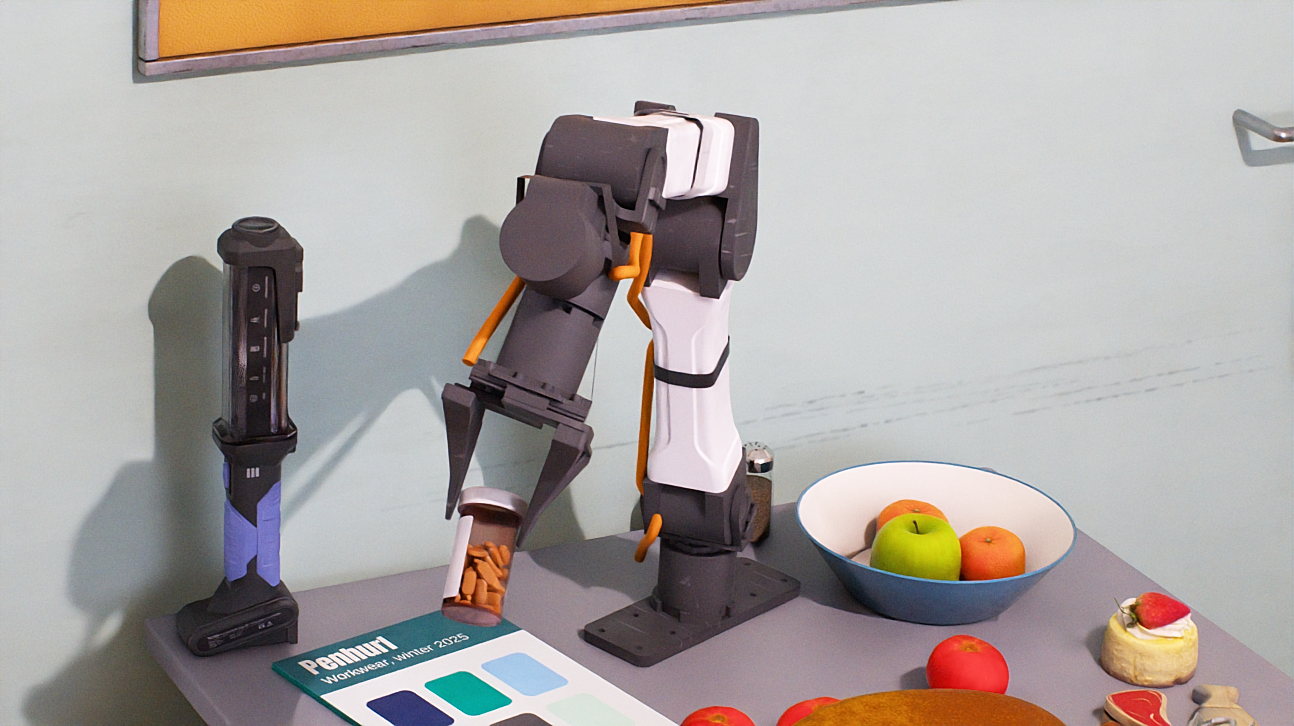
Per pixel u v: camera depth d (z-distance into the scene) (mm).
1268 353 3062
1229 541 3133
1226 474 3096
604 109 2590
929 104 2749
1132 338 2967
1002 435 2932
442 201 2548
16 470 2451
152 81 2384
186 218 2442
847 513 2701
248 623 2468
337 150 2484
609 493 2738
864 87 2708
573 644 2525
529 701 2421
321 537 2612
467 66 2513
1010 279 2867
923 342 2845
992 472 2727
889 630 2579
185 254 2453
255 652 2479
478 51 2513
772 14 2635
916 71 2729
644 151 2085
